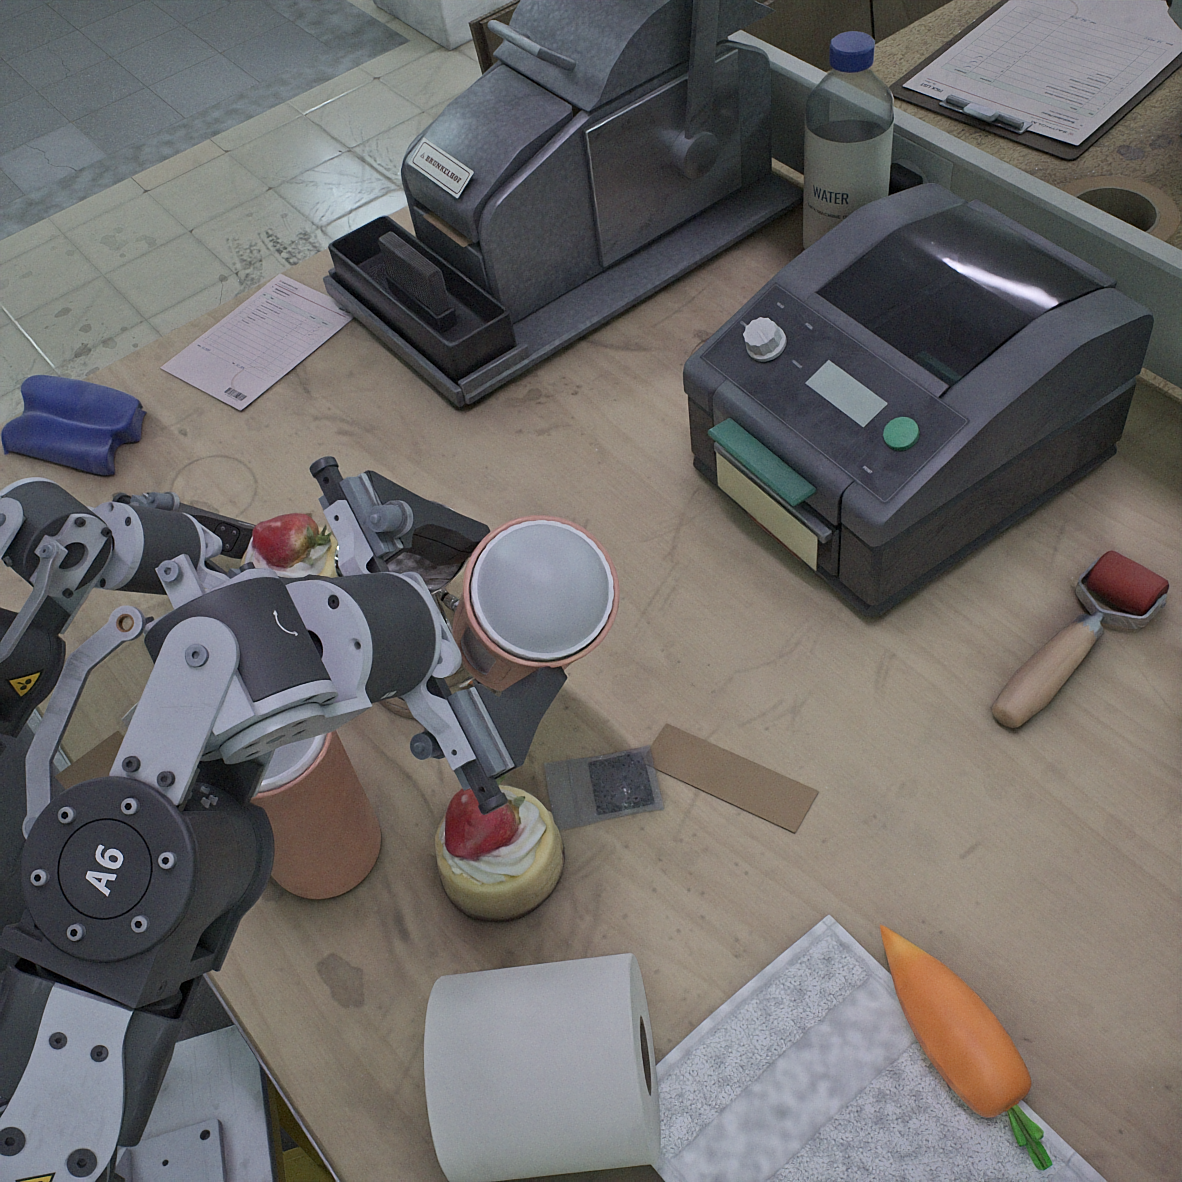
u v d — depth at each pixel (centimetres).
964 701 88.1
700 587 96.4
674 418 107.5
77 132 311.6
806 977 77.0
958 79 146.9
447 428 109.5
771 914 80.2
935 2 191.4
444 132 109.0
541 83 108.4
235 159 297.5
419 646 56.9
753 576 96.5
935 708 88.0
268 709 48.2
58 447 110.2
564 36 107.1
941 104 144.0
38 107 320.7
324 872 80.4
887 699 88.8
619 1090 64.8
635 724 89.6
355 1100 75.7
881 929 75.3
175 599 49.6
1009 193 105.6
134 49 333.7
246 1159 114.0
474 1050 66.2
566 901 82.1
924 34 154.1
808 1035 74.9
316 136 300.0
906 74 148.8
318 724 52.1
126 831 46.8
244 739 48.8
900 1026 74.7
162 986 48.0
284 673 48.9
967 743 86.1
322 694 50.0
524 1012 67.1
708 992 77.6
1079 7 153.5
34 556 78.5
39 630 82.6
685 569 97.6
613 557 99.0
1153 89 142.2
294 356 117.1
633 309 116.5
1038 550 95.3
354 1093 76.0
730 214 120.3
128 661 97.6
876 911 79.6
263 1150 114.4
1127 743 84.9
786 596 95.1
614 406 109.1
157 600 101.0
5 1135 45.9
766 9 110.7
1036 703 85.1
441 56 316.2
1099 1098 71.7
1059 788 83.4
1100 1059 73.0
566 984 68.2
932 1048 70.9
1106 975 75.8
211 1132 114.8
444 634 58.8
